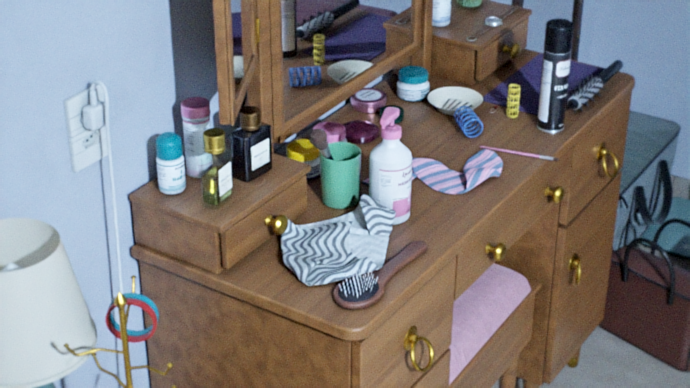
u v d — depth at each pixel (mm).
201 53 2080
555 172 2373
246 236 1980
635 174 3257
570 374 2972
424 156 2314
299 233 2065
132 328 2128
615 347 3065
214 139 1907
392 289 1933
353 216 2101
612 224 2781
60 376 1645
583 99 2464
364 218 2089
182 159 1980
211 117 2154
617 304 3061
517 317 2517
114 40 1888
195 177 2045
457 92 2523
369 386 1928
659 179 3481
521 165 2284
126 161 1991
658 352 3005
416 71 2518
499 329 2426
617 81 2604
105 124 1869
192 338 2079
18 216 1816
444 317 2106
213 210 1955
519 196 2248
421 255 2018
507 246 2266
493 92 2547
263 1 2024
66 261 1649
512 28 2643
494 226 2185
